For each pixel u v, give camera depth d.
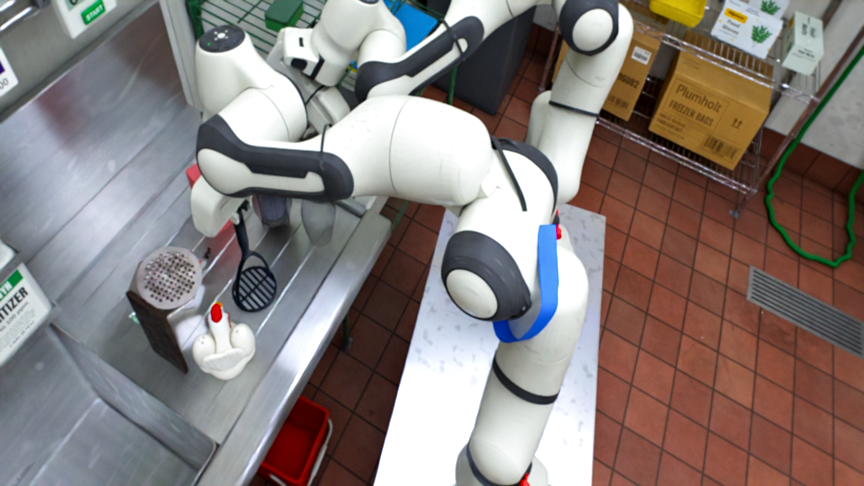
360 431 1.982
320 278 1.244
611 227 2.594
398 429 1.224
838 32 2.451
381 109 0.679
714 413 2.147
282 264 1.254
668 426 2.102
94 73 1.176
